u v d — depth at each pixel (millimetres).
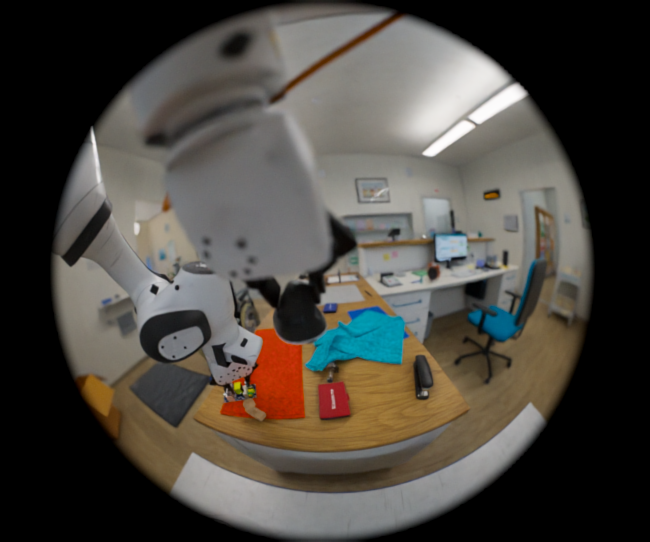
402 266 1595
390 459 250
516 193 1145
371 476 296
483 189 2013
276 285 180
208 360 228
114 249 84
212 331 194
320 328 183
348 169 2797
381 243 1417
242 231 79
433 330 1485
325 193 2927
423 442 214
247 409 244
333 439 208
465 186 2565
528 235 1175
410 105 1097
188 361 1232
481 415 354
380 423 230
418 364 334
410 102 1038
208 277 176
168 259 3348
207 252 90
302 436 219
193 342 151
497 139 899
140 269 139
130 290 124
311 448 188
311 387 374
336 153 2680
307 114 1448
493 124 650
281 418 265
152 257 3364
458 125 872
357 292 1125
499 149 1086
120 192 680
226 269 103
